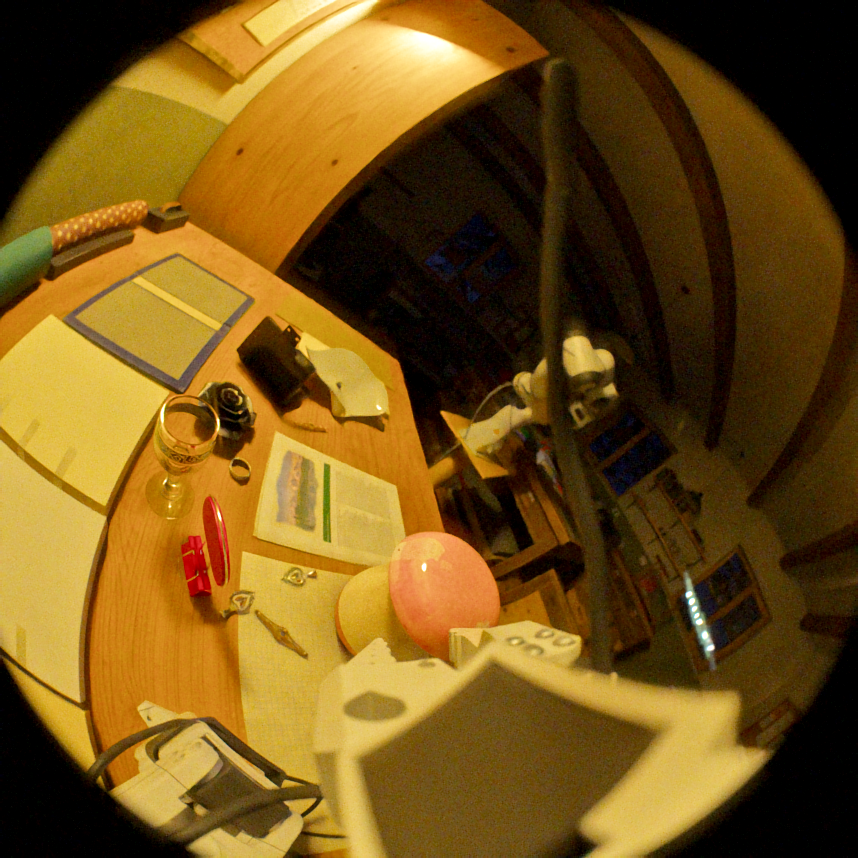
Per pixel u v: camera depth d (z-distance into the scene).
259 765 0.061
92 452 0.129
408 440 0.610
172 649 0.117
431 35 0.201
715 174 0.427
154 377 0.229
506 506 3.541
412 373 4.124
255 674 0.152
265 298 0.527
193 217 0.478
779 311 0.615
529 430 2.092
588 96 0.612
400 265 3.309
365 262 3.194
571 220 2.215
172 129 0.169
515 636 0.066
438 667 0.059
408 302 3.110
